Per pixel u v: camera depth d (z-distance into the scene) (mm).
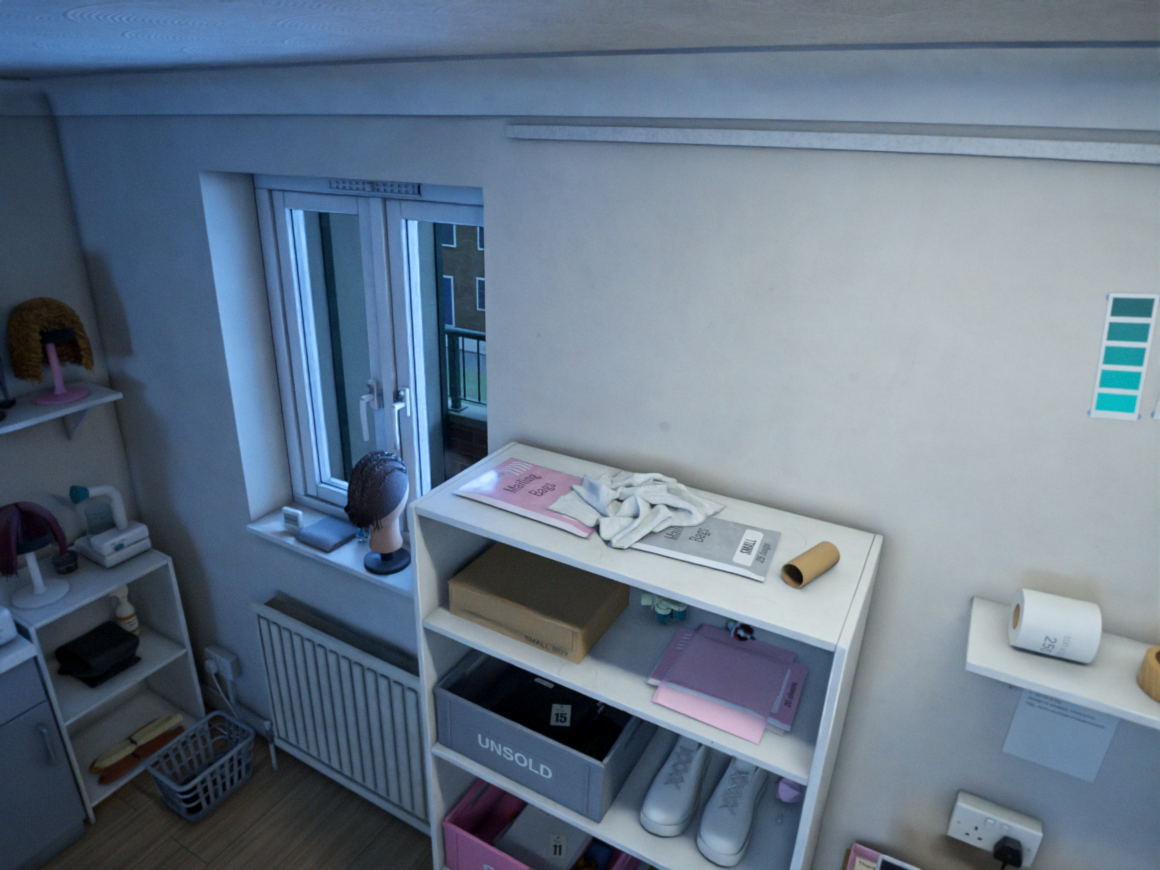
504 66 1344
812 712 1256
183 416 2355
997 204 1080
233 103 1790
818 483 1357
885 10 741
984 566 1252
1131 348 1049
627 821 1434
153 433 2483
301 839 2359
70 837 2302
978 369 1162
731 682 1301
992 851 1365
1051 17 738
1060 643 1090
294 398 2327
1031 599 1118
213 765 2383
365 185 1864
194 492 2467
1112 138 987
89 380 2465
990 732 1337
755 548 1244
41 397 2233
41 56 1398
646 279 1402
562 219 1451
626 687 1306
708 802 1414
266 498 2380
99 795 2394
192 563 2628
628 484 1401
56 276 2308
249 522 2353
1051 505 1169
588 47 1162
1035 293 1091
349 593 2200
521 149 1448
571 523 1308
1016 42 929
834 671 1039
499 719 1470
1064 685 1066
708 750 1549
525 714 1558
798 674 1330
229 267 2091
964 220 1108
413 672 2045
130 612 2583
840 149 1163
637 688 1304
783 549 1259
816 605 1111
